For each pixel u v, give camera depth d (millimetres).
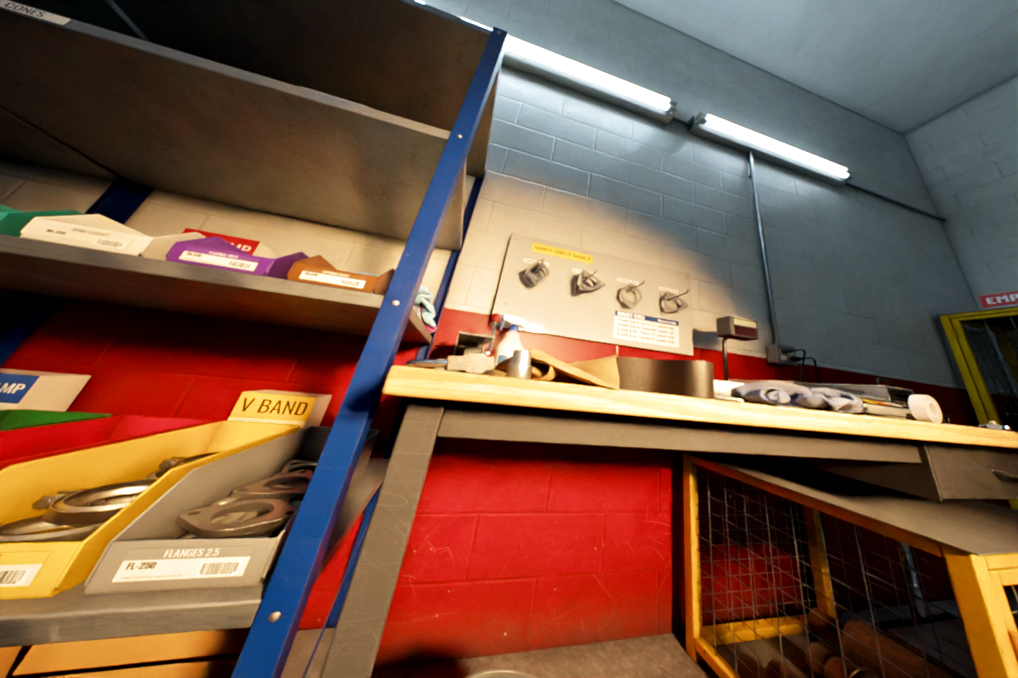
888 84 2114
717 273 1303
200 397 683
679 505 920
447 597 693
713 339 1175
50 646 394
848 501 573
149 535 311
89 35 396
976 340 1656
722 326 989
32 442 436
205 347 715
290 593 280
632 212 1275
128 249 344
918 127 2399
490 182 1113
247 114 500
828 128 2101
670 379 411
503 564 744
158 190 794
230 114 504
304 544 293
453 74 719
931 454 490
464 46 655
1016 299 1432
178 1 627
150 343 689
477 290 960
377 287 417
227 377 709
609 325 1036
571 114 1368
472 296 948
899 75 2052
